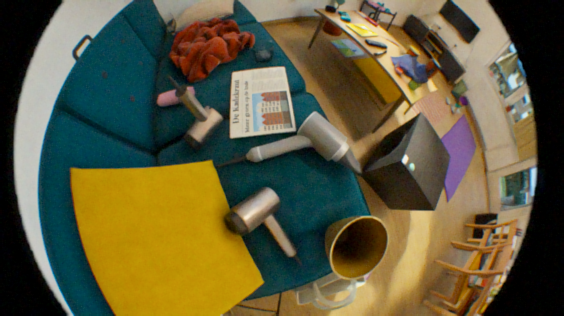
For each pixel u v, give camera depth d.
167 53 0.641
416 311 0.448
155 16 0.549
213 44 0.470
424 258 0.650
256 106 0.496
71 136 0.115
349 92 1.023
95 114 0.204
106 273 0.079
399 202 0.643
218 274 0.240
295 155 0.459
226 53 0.516
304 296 0.473
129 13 0.269
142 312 0.079
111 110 0.273
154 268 0.152
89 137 0.179
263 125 0.477
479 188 0.726
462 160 0.848
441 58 1.025
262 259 0.379
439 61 1.105
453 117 1.003
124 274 0.103
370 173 0.734
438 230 0.702
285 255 0.382
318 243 0.389
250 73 0.537
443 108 1.024
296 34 1.224
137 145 0.405
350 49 0.947
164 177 0.270
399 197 0.620
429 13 0.803
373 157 0.828
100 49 0.175
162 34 0.686
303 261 0.375
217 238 0.292
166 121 0.501
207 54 0.461
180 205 0.261
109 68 0.244
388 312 0.534
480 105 0.689
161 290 0.134
